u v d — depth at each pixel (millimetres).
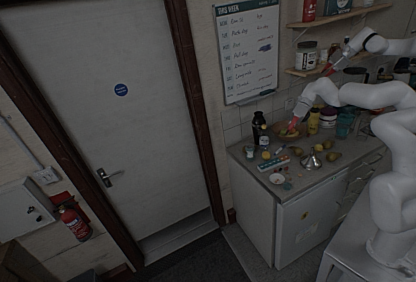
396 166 638
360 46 1038
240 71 1330
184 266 1746
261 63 1371
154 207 1687
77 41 998
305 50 1321
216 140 1515
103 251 1526
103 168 1349
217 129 1474
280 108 1637
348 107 1534
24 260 1283
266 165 1288
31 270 1335
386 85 674
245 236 1891
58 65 1008
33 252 1285
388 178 620
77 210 1282
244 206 1669
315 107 1434
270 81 1471
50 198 1176
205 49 1180
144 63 1173
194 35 1120
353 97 739
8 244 1148
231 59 1265
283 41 1380
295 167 1272
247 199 1548
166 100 1328
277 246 1412
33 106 943
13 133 949
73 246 1393
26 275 1218
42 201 1112
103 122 1220
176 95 1341
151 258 1854
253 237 1746
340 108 1580
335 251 851
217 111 1406
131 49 1113
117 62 1112
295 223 1315
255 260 1700
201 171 1731
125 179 1456
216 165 1628
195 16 1078
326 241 1734
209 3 1079
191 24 1088
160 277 1702
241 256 1746
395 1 1416
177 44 1161
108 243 1513
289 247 1449
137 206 1608
